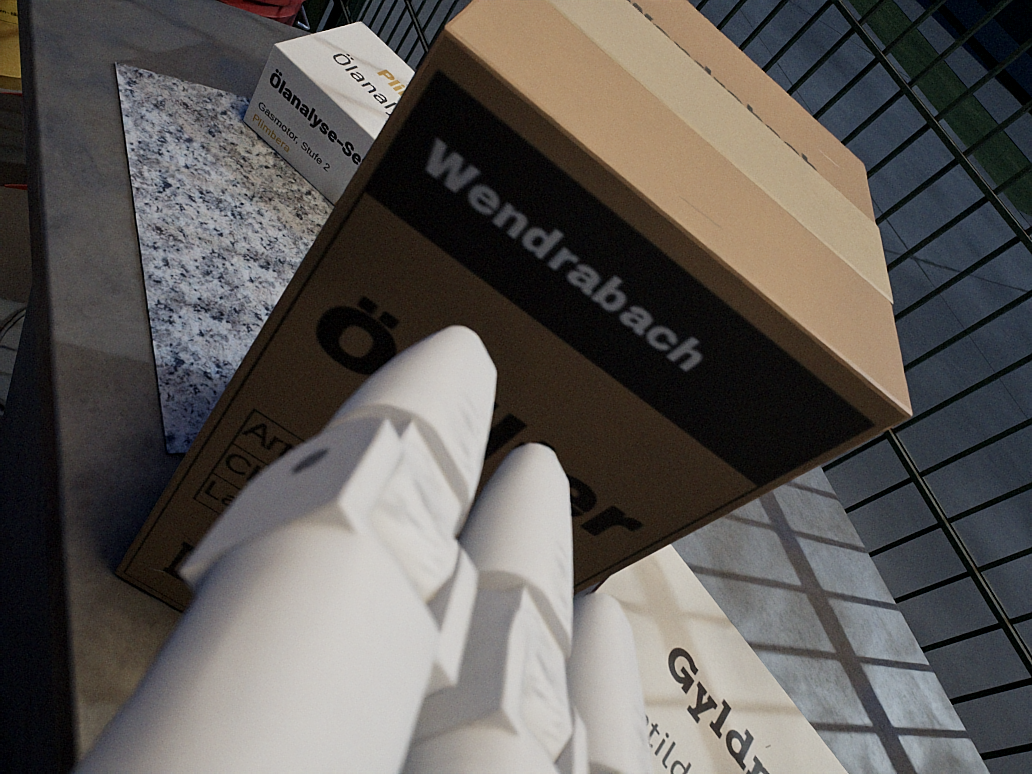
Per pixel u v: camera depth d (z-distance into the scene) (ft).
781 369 0.497
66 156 1.313
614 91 0.496
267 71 1.516
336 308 0.568
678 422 0.551
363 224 0.510
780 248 0.517
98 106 1.415
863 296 0.560
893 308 12.281
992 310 15.824
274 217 1.506
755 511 1.907
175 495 0.812
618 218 0.456
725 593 1.668
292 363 0.622
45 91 1.365
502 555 0.233
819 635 1.777
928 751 1.770
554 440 0.599
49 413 1.091
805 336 0.475
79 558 0.981
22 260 4.211
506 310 0.525
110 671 0.932
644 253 0.467
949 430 10.727
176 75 1.581
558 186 0.453
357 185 0.490
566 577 0.254
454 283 0.522
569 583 0.254
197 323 1.269
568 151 0.436
